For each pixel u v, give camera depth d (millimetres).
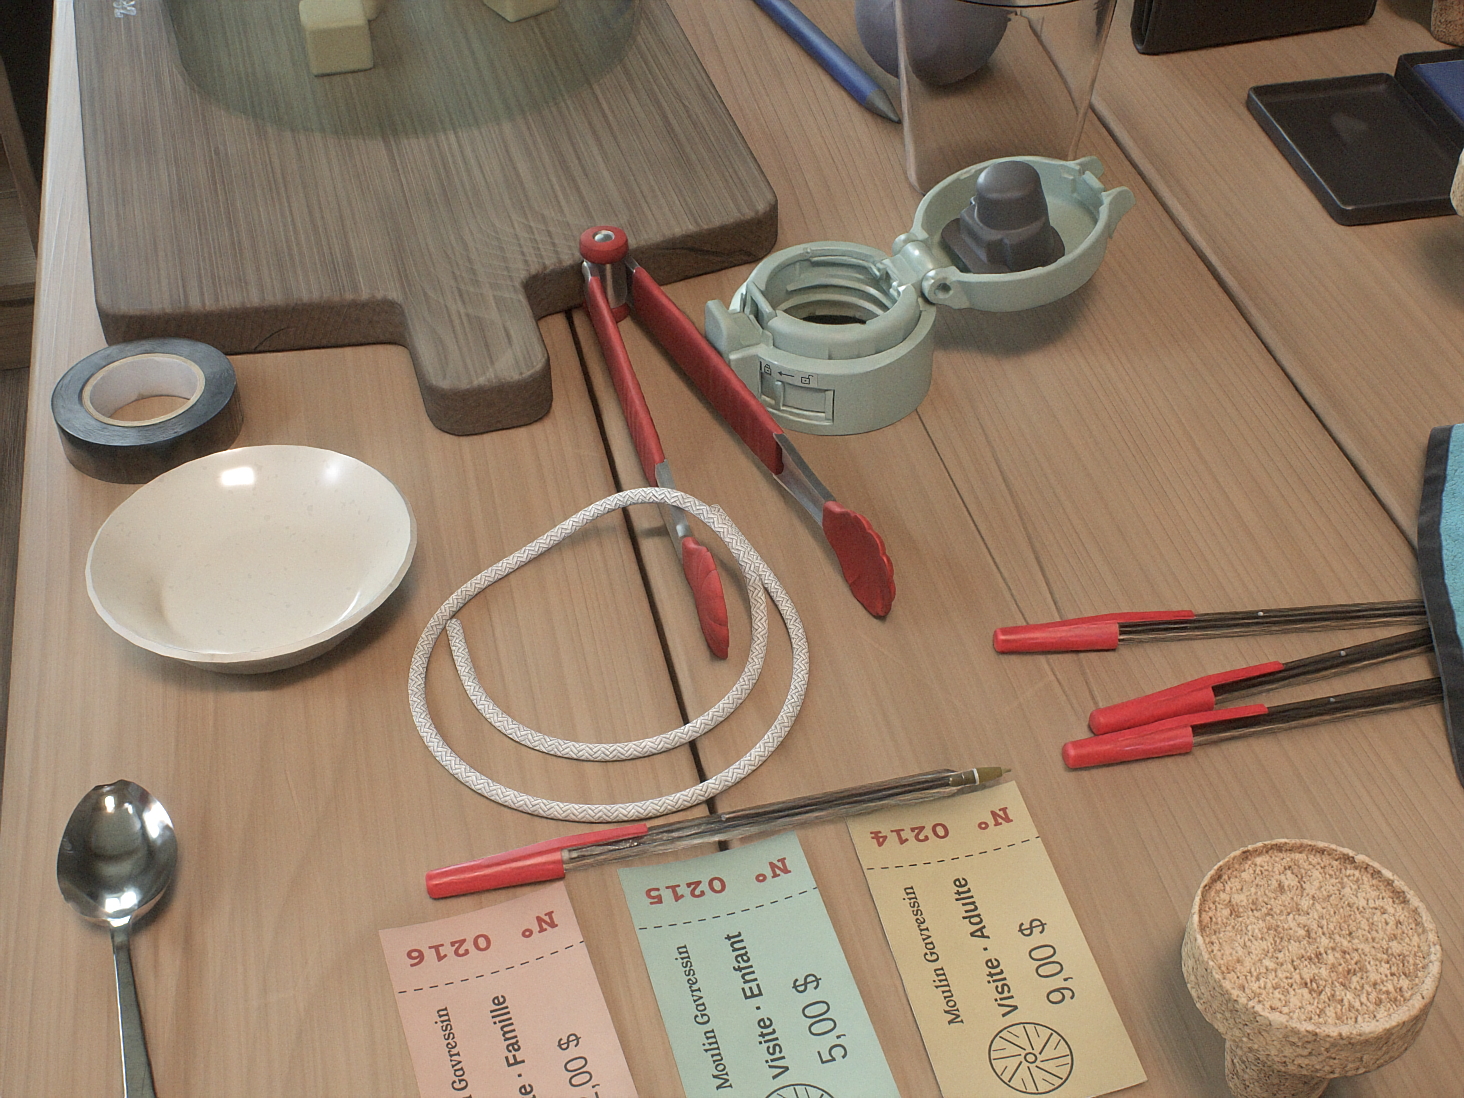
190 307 632
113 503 590
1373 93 764
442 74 745
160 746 517
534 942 466
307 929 472
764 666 537
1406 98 752
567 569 567
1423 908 407
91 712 526
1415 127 744
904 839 490
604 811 494
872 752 513
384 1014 454
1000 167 615
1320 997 394
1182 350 645
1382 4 827
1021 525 580
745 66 791
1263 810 498
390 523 557
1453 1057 443
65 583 564
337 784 506
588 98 730
